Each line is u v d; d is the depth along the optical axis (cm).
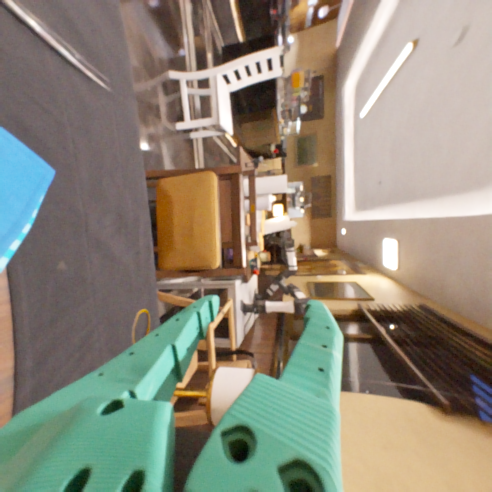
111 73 45.8
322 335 8.4
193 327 10.0
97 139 41.5
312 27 757.6
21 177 29.9
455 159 272.5
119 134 46.6
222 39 444.2
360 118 594.1
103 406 5.1
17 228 29.0
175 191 95.4
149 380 7.2
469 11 295.6
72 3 41.2
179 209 94.4
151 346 8.4
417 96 348.3
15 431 5.8
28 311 30.2
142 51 197.4
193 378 152.6
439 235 252.5
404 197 378.3
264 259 216.6
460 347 182.7
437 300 261.9
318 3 697.7
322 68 759.0
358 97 610.3
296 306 167.8
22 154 30.3
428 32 349.6
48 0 37.9
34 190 31.0
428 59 337.3
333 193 790.6
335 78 757.2
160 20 230.4
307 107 783.8
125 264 46.5
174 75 237.0
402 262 334.5
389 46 451.8
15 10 33.0
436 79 315.6
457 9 312.1
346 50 634.3
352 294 298.7
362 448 105.2
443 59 311.2
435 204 302.6
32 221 30.4
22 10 34.1
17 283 29.3
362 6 540.8
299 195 1122.4
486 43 265.5
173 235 95.1
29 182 30.6
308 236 819.9
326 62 758.1
